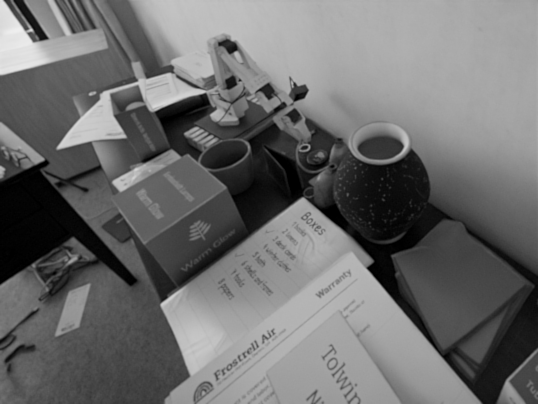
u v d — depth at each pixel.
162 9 1.801
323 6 0.720
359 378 0.273
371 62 0.687
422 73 0.595
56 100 1.822
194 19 1.455
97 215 1.813
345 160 0.584
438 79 0.573
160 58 2.569
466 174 0.631
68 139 0.978
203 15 1.340
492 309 0.527
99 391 1.169
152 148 0.880
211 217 0.577
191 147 0.911
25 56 1.822
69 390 1.175
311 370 0.279
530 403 0.290
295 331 0.357
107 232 1.722
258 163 0.847
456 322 0.515
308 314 0.371
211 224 0.581
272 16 0.912
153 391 1.163
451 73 0.547
